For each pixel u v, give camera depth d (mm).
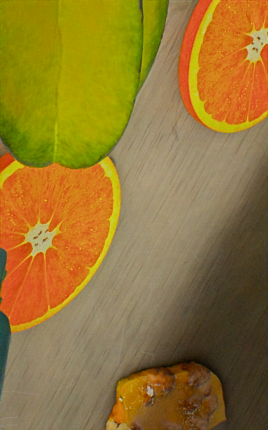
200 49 387
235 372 508
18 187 351
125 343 438
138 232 415
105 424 452
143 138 394
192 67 387
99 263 396
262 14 403
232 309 484
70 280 388
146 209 412
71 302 404
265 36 410
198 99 397
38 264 373
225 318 483
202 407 486
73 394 428
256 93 420
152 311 442
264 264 487
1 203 349
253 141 442
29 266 371
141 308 436
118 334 432
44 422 422
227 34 393
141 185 404
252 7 397
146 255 424
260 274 488
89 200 378
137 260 421
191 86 391
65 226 375
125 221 406
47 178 359
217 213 446
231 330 491
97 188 379
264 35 409
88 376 430
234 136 432
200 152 421
